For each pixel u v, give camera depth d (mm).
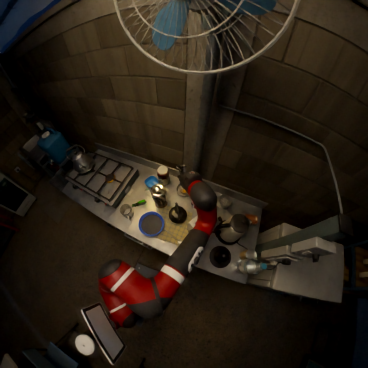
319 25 216
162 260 1615
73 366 586
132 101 960
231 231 753
